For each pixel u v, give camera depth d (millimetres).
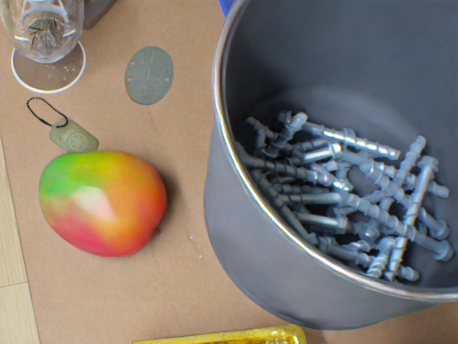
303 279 626
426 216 793
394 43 766
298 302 700
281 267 637
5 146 864
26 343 1708
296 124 767
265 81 812
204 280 818
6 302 1736
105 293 814
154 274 820
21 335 1713
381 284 538
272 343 727
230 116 810
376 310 641
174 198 846
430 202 833
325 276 588
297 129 769
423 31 734
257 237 630
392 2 715
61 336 800
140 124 873
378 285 538
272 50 758
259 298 781
